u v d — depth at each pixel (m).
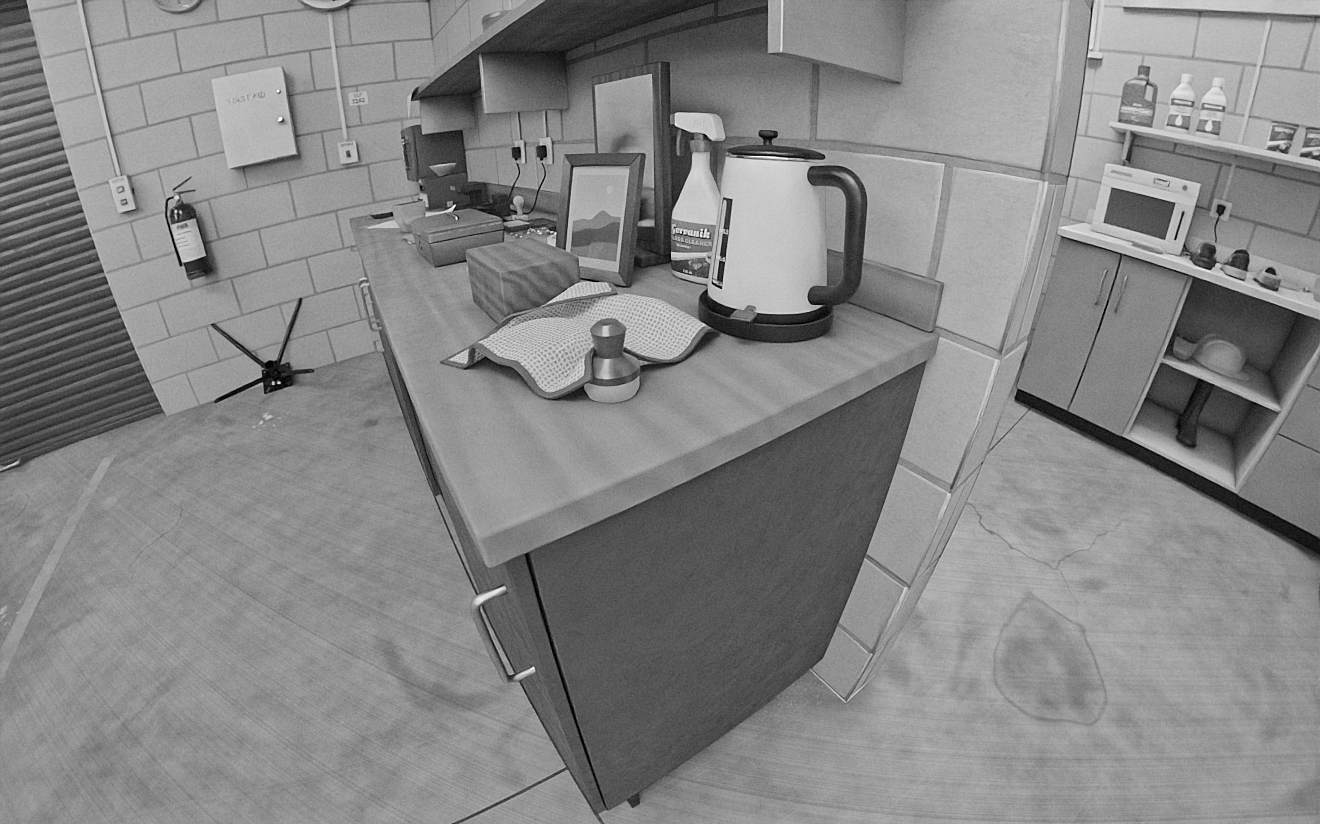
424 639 1.157
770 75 0.685
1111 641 0.977
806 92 0.645
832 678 1.007
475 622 0.411
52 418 1.812
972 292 0.544
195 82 1.657
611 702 0.533
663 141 0.768
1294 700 0.658
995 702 0.915
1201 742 0.672
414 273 0.923
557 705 0.477
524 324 0.549
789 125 0.695
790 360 0.529
